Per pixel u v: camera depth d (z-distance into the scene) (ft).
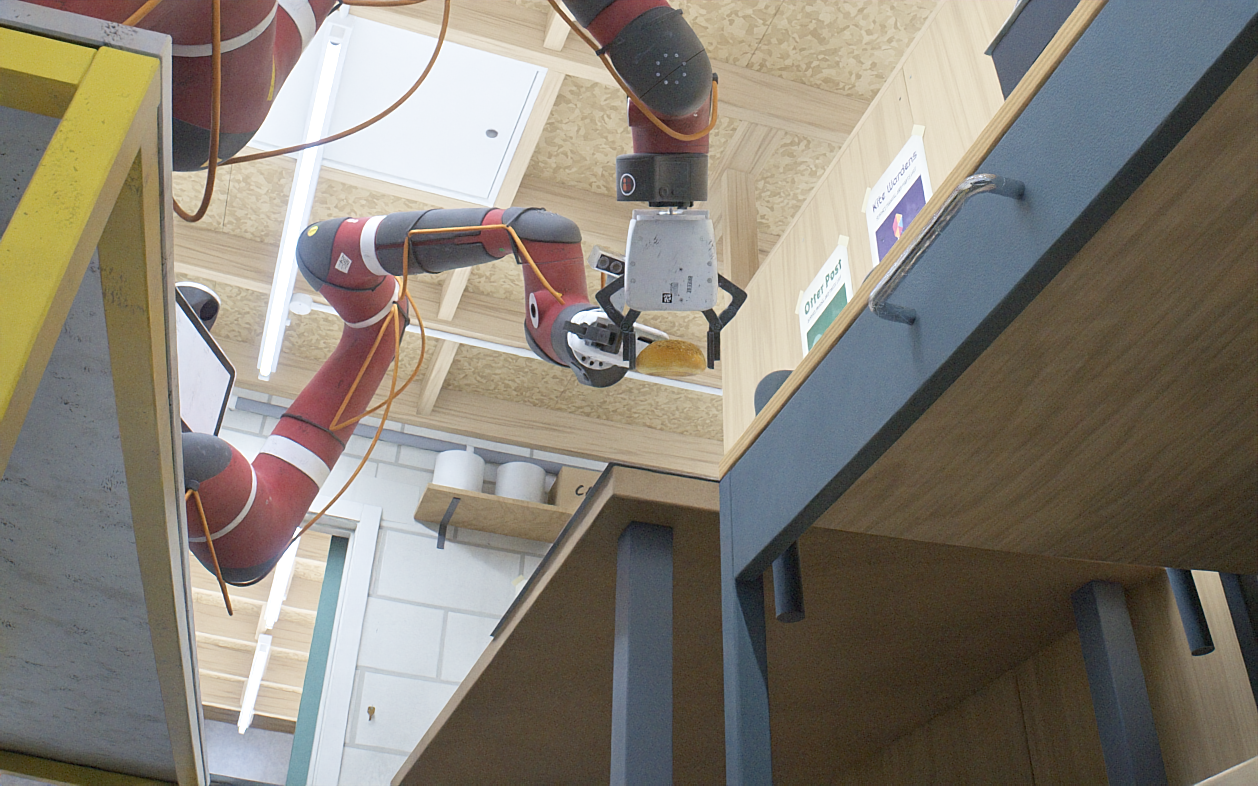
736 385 8.023
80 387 2.244
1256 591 3.164
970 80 6.060
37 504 2.610
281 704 19.660
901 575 3.587
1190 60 1.635
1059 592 3.744
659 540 3.258
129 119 1.552
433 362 12.037
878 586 3.640
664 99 3.778
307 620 17.466
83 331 2.110
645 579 3.152
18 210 1.388
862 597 3.697
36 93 1.572
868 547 3.437
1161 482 2.422
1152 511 2.515
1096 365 2.094
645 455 13.117
